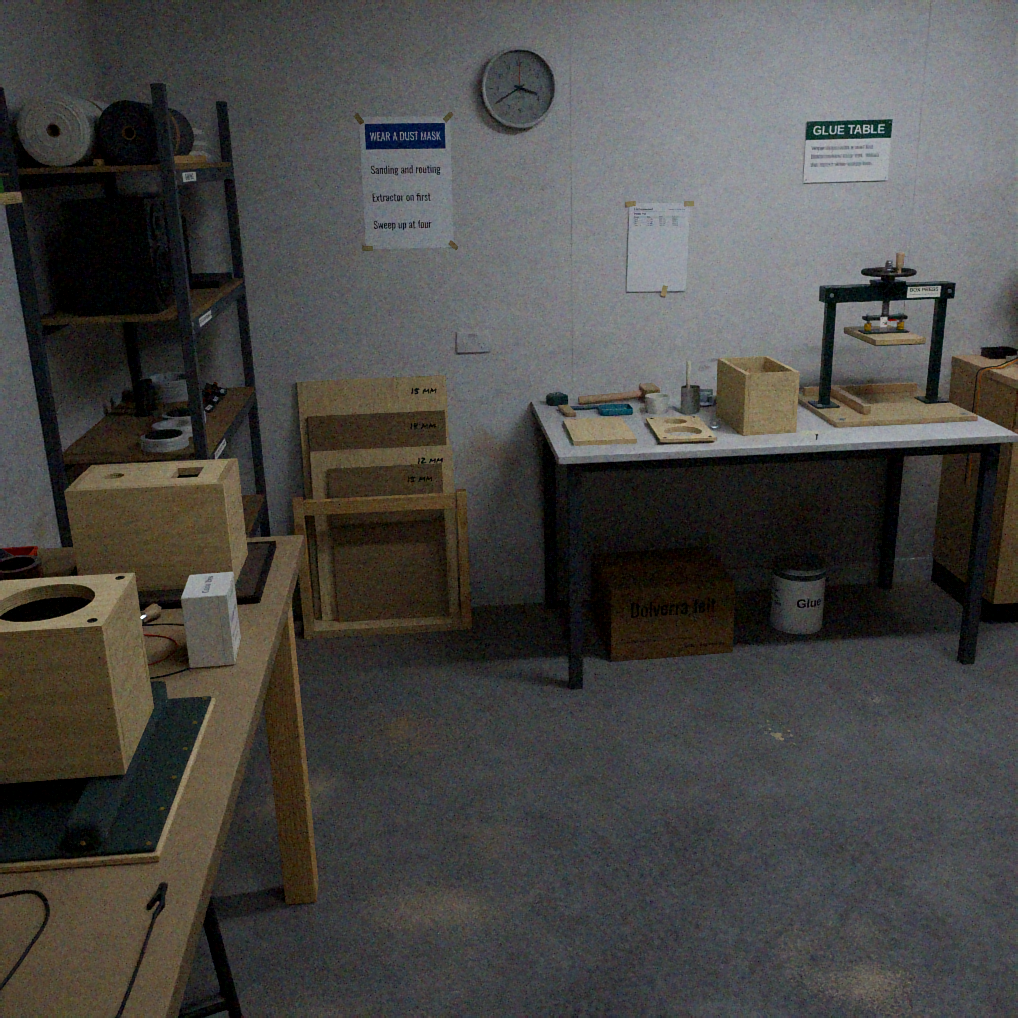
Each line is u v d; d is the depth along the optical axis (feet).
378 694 11.209
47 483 9.016
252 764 9.975
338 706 10.986
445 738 10.329
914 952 7.441
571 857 8.540
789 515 13.336
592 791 9.411
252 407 11.941
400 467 12.416
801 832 8.772
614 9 11.373
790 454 10.619
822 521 13.399
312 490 12.439
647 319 12.427
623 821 8.979
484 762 9.905
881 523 13.476
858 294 11.302
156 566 6.489
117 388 11.212
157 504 6.371
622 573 11.958
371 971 7.403
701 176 11.981
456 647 12.228
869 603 13.096
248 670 5.564
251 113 11.386
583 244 12.101
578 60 11.499
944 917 7.769
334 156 11.589
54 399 9.291
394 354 12.303
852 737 10.154
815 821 8.910
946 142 12.094
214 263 11.826
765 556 13.481
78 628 4.114
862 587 13.573
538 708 10.839
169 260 9.297
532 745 10.166
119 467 6.759
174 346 12.066
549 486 12.687
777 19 11.541
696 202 12.064
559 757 9.953
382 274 12.016
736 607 13.086
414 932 7.755
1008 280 12.648
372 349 12.264
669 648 11.811
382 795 9.437
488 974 7.347
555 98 11.479
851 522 13.437
